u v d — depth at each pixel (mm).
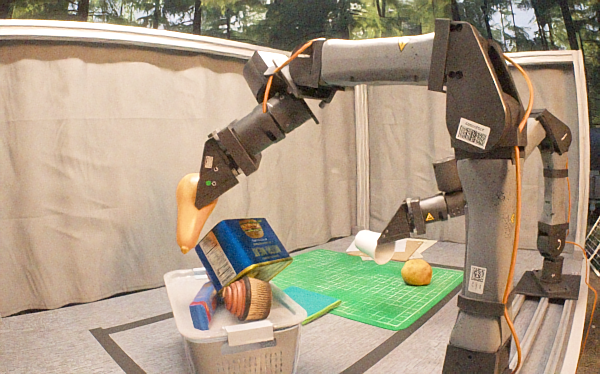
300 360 657
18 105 741
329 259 1324
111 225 959
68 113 841
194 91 1127
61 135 835
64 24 762
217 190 545
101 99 921
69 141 847
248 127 539
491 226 326
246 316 498
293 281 1105
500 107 297
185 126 1125
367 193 1709
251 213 1329
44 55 782
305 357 668
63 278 845
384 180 1672
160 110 1056
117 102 949
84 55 866
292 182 1462
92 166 910
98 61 902
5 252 727
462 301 348
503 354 344
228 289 511
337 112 1632
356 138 1700
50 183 823
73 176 857
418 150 1565
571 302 694
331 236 1656
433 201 782
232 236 552
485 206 329
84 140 887
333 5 12870
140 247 1011
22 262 765
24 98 749
